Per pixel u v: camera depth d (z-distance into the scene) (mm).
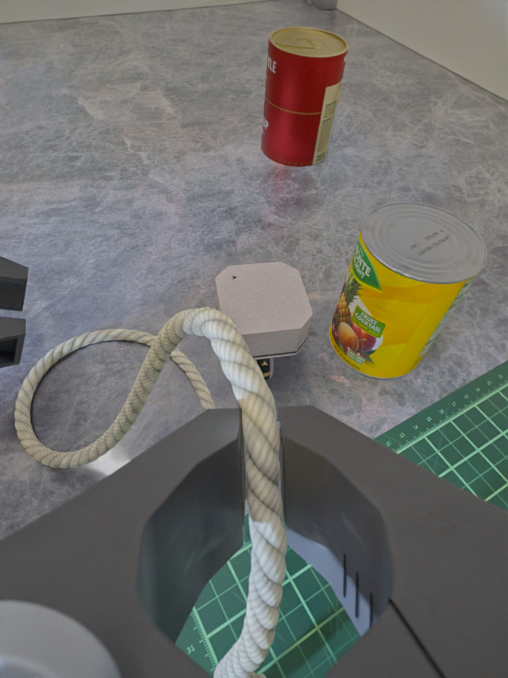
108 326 329
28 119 511
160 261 378
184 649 209
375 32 785
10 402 285
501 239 431
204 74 625
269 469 98
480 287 386
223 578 228
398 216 272
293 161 484
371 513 63
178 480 71
